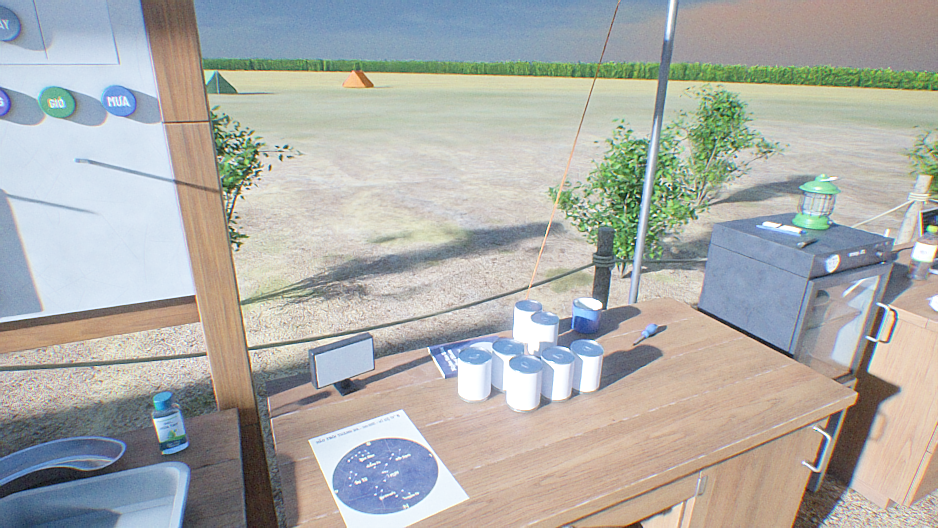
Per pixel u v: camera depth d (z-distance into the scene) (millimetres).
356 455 1056
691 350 1477
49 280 965
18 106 860
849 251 1522
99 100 905
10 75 841
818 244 1545
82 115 902
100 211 963
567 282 3967
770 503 1354
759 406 1228
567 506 938
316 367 1191
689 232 5273
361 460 1042
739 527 1324
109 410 2400
